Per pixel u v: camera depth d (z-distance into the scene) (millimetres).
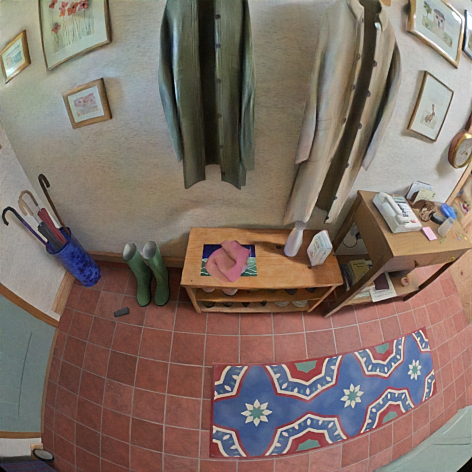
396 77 356
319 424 661
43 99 482
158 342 1036
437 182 745
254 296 1020
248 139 584
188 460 529
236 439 641
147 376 880
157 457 516
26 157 680
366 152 596
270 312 1190
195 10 292
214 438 643
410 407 555
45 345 808
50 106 518
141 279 1191
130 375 868
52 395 617
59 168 770
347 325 1088
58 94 490
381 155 701
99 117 595
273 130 681
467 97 326
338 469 399
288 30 396
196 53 393
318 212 989
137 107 602
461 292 1007
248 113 524
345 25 288
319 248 819
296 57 466
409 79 413
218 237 1015
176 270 1393
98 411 653
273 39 427
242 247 955
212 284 840
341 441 546
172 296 1257
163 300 1187
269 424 701
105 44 393
